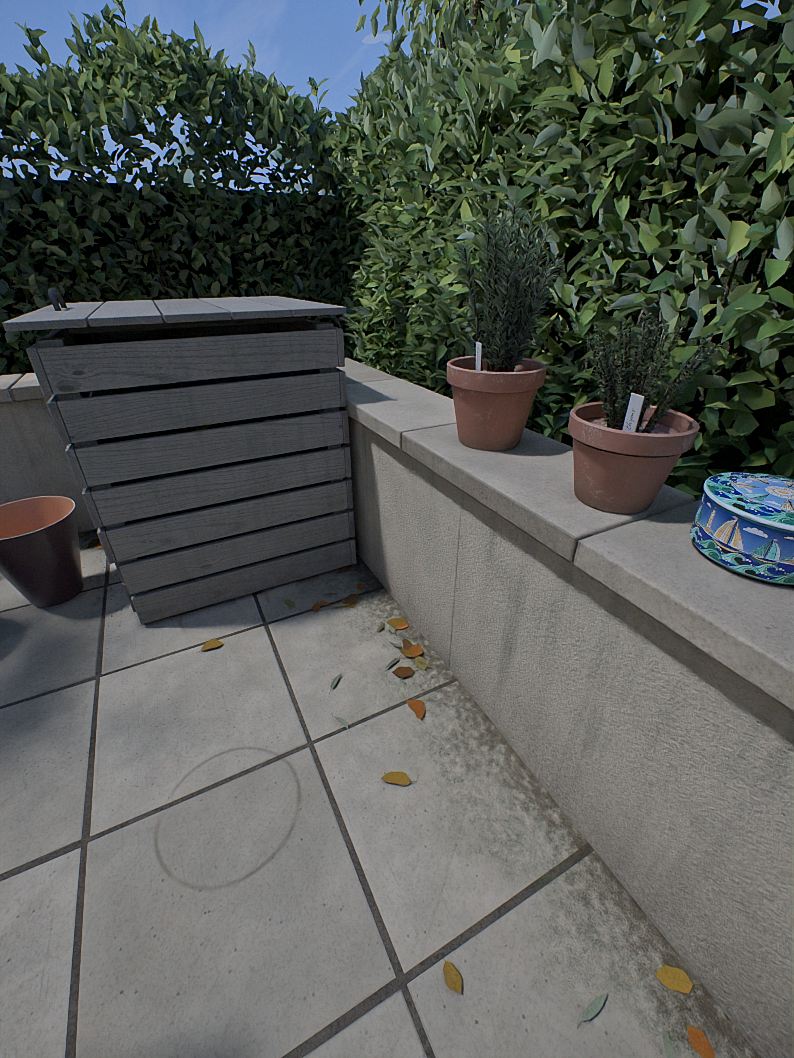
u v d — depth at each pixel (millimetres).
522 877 717
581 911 677
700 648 462
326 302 2185
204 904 686
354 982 609
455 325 1379
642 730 595
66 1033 564
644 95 770
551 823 784
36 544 1170
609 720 646
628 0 733
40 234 1537
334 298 2249
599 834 725
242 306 1118
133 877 716
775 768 449
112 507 1052
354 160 1756
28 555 1172
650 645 553
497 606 839
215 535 1202
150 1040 560
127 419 986
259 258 2023
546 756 809
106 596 1349
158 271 1818
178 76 1570
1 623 1240
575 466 656
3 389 1364
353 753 905
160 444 1040
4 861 734
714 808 523
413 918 671
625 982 606
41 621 1248
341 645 1168
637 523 612
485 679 945
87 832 776
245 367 1051
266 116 1659
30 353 859
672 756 561
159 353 959
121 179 1563
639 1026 569
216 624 1240
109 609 1293
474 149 1188
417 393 1266
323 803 819
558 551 617
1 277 1663
